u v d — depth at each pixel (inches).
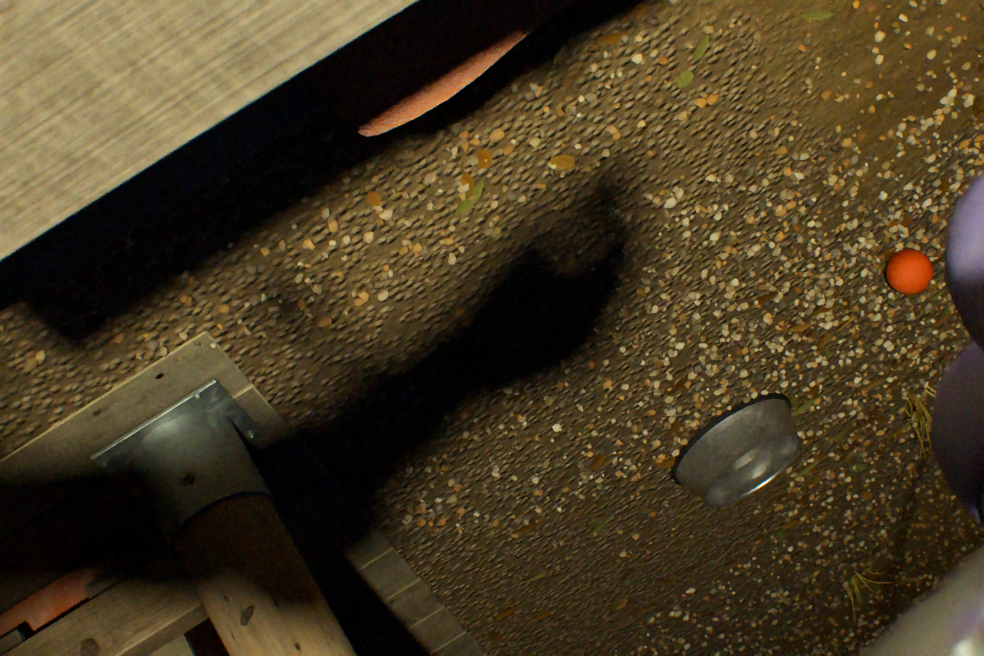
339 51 29.62
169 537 71.89
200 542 70.73
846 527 130.75
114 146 13.09
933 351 111.99
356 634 100.12
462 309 78.35
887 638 2.28
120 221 33.30
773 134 80.11
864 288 98.70
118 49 12.33
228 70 13.09
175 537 71.74
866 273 97.11
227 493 71.35
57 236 32.69
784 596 136.42
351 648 69.50
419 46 30.18
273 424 77.85
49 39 11.91
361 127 31.75
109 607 71.75
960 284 4.05
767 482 107.38
